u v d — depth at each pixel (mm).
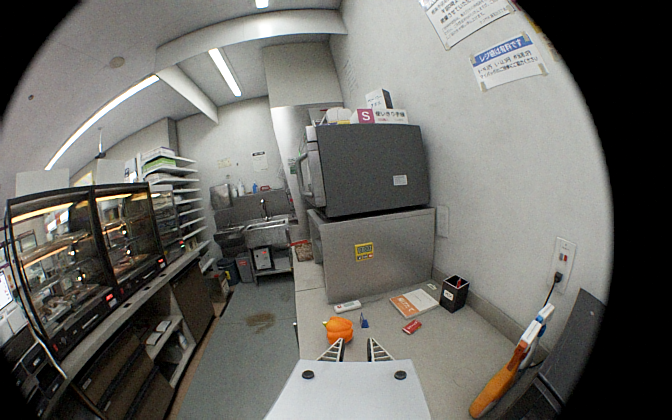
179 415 789
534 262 234
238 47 1219
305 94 1447
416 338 469
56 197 407
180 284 1448
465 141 437
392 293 730
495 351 283
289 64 1362
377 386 65
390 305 659
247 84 1994
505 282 345
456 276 555
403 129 618
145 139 2215
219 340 1632
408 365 74
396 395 56
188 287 1566
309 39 1249
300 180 700
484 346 322
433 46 361
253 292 2523
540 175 186
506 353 251
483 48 178
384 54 667
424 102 568
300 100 1460
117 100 1158
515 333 262
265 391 1067
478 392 211
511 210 313
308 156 637
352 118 682
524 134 200
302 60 1355
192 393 1006
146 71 1035
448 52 317
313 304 769
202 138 2540
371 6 507
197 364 1312
